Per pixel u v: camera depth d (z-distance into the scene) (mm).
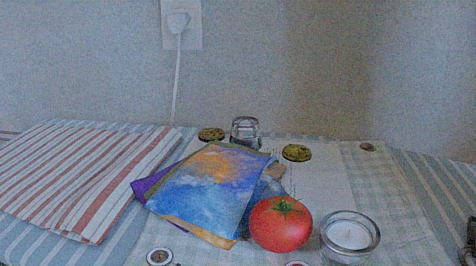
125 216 295
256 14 487
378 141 460
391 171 373
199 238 269
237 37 510
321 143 455
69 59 582
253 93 550
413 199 312
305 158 402
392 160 401
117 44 551
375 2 441
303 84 526
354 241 218
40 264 218
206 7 495
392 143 542
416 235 256
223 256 248
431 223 271
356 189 339
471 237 229
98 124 533
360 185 347
